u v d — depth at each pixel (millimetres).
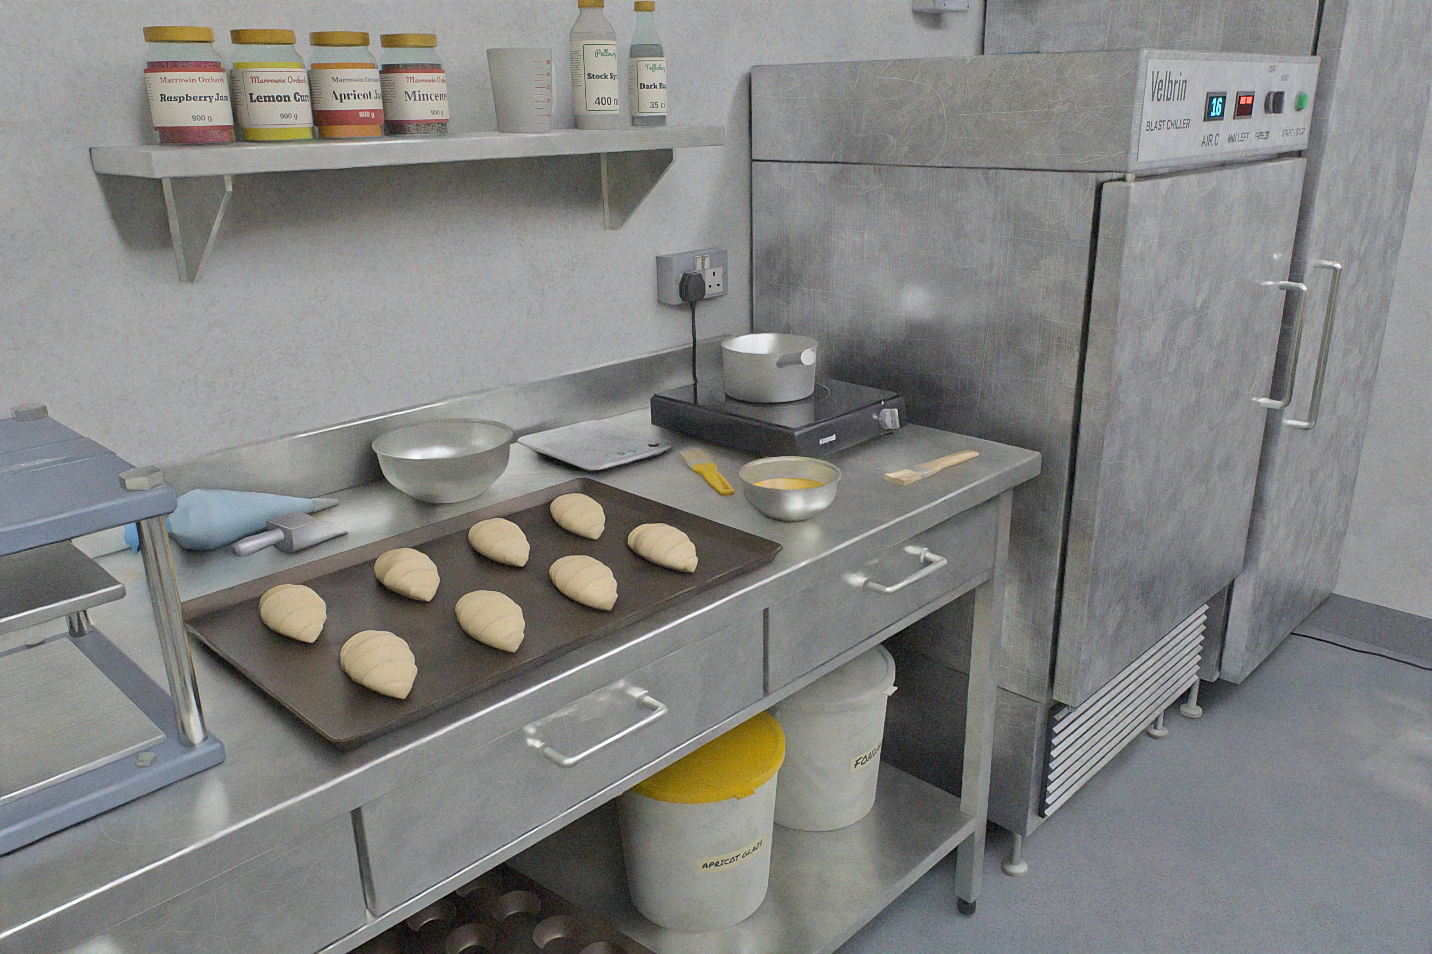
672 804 1594
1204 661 2554
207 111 1259
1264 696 2741
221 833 866
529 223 1783
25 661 1074
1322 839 2215
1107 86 1579
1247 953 1926
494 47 1666
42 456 949
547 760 1149
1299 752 2507
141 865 827
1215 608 2503
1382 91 2291
